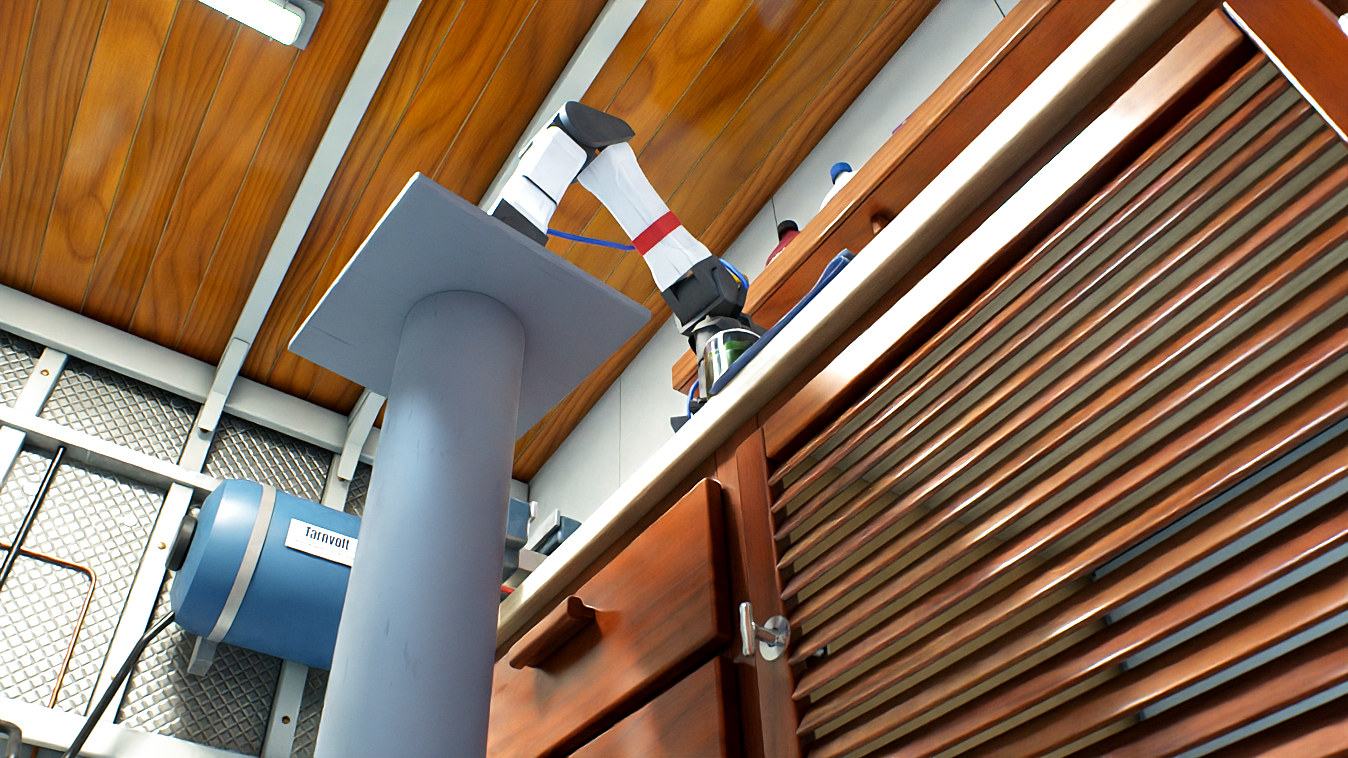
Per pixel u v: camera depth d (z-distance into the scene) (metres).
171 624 2.005
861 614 0.615
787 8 1.835
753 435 0.805
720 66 1.912
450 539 0.660
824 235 1.519
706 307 1.191
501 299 0.834
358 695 0.579
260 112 1.912
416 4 1.730
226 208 2.063
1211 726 0.400
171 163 1.976
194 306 2.243
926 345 0.664
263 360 2.375
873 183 1.450
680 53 1.888
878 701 0.760
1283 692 0.381
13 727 1.345
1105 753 0.445
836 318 0.779
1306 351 0.433
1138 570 0.466
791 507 0.842
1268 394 0.434
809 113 1.996
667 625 0.807
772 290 1.599
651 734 0.765
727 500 0.840
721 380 0.877
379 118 1.941
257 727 1.985
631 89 1.935
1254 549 0.424
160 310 2.245
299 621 1.862
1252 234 0.480
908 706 0.556
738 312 1.179
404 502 0.674
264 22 1.719
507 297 0.832
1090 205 0.575
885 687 0.574
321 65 1.852
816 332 0.789
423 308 0.818
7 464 1.947
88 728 1.661
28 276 2.149
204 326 2.287
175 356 2.303
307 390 2.456
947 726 0.530
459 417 0.732
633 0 1.753
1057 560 0.514
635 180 1.198
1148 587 0.452
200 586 1.782
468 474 0.703
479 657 0.627
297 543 1.872
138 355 2.244
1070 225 0.584
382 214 2.103
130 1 1.733
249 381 2.388
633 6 1.761
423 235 0.780
